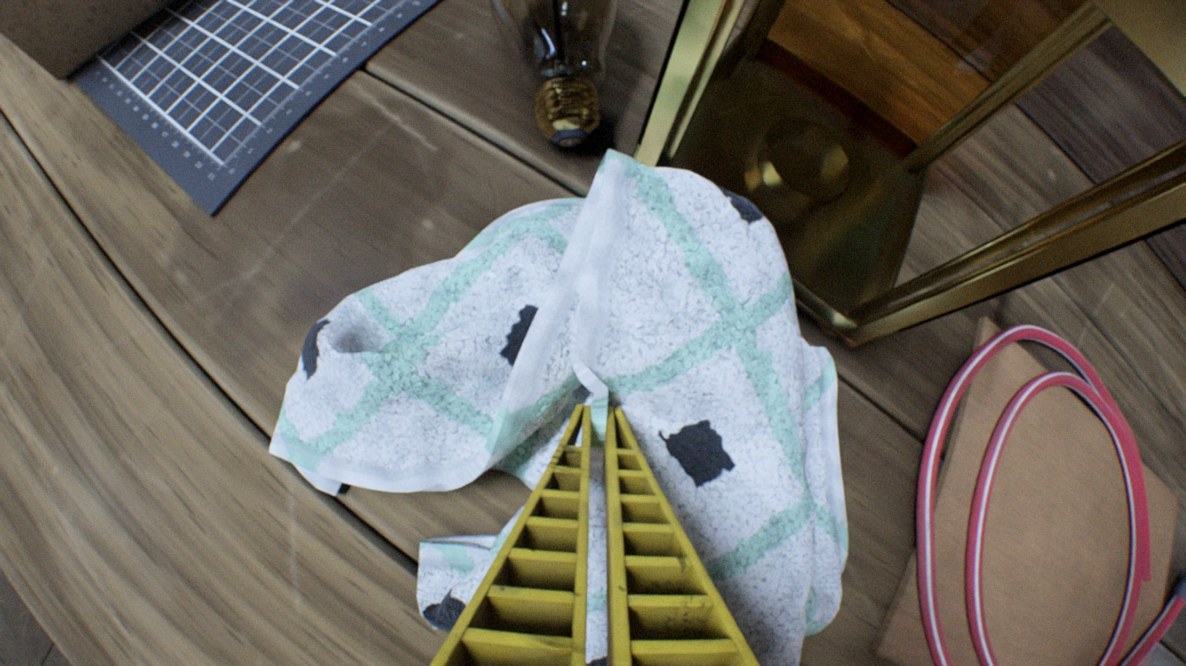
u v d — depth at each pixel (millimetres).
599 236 118
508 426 119
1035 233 80
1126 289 209
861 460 162
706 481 123
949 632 142
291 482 141
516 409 119
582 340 119
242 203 165
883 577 151
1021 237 84
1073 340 191
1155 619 149
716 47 100
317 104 179
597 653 117
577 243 121
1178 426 188
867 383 171
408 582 137
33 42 143
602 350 120
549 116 162
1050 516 159
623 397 130
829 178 173
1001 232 202
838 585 137
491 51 195
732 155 172
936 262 190
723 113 177
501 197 175
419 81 187
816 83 184
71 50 162
